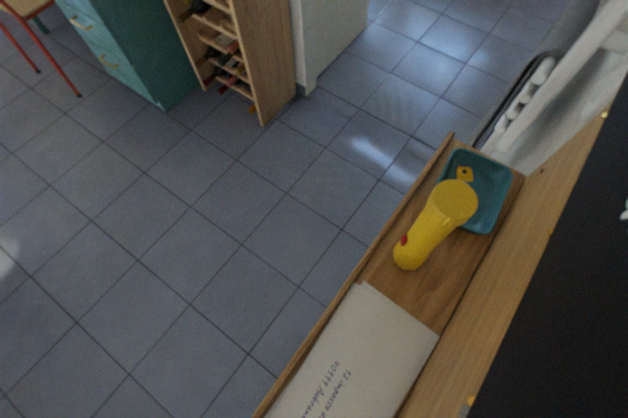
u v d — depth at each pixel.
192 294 1.397
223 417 1.208
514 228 0.377
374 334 0.381
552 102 0.763
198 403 1.227
